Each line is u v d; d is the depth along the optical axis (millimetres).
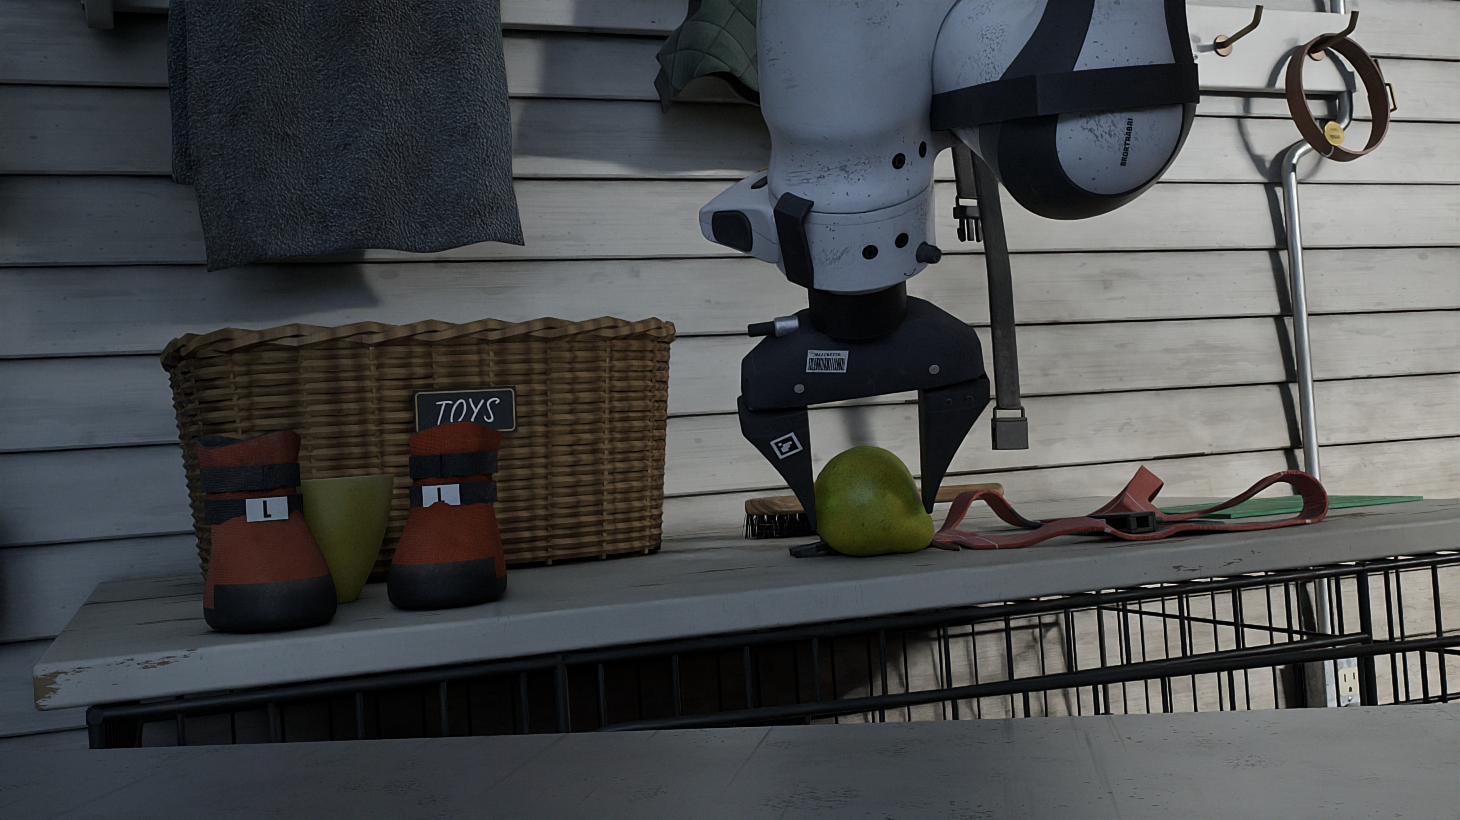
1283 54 1629
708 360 1391
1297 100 1594
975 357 828
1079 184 666
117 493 1198
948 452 866
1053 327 1535
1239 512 1050
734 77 1304
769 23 706
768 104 732
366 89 1157
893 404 1462
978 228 1398
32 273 1188
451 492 782
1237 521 1009
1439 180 1731
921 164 748
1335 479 1653
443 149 1184
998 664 1485
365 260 1279
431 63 1187
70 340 1189
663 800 415
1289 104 1605
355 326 953
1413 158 1722
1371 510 1031
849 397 831
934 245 784
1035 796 391
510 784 449
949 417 849
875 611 767
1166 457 1578
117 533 1193
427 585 744
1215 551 847
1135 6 639
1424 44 1735
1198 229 1601
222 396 945
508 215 1207
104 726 633
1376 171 1698
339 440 955
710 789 424
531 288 1333
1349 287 1675
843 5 683
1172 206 1594
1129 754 434
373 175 1157
